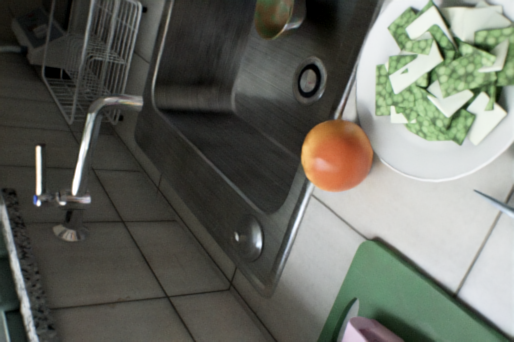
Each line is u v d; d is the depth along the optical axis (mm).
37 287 566
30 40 1393
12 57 1533
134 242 753
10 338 536
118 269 677
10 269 642
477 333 386
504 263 381
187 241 805
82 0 1313
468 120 383
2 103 1117
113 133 1146
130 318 593
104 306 598
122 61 1054
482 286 396
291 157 878
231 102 1050
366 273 486
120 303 613
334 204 542
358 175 463
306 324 574
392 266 460
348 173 457
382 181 487
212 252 755
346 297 508
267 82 951
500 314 382
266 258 638
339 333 529
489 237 392
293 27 831
